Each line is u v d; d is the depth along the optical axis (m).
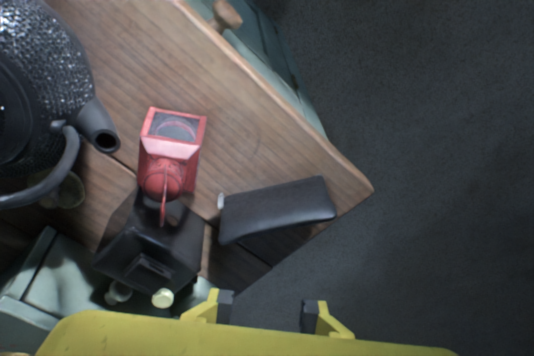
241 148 0.431
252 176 0.452
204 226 0.473
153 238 0.389
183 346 0.179
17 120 0.286
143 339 0.180
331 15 1.203
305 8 1.187
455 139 1.475
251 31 0.737
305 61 1.273
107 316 0.192
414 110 1.397
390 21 1.226
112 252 0.388
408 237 1.728
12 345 0.396
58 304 0.411
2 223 0.462
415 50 1.281
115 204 0.459
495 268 1.882
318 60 1.275
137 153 0.425
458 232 1.734
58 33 0.290
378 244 1.737
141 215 0.403
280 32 1.109
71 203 0.438
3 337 0.389
